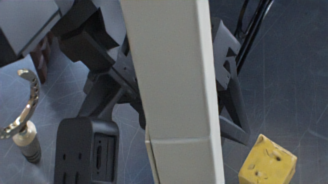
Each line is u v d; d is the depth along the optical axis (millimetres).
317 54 753
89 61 580
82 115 570
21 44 478
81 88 769
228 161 716
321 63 749
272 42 765
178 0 308
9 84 781
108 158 560
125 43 591
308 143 714
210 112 376
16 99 773
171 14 315
